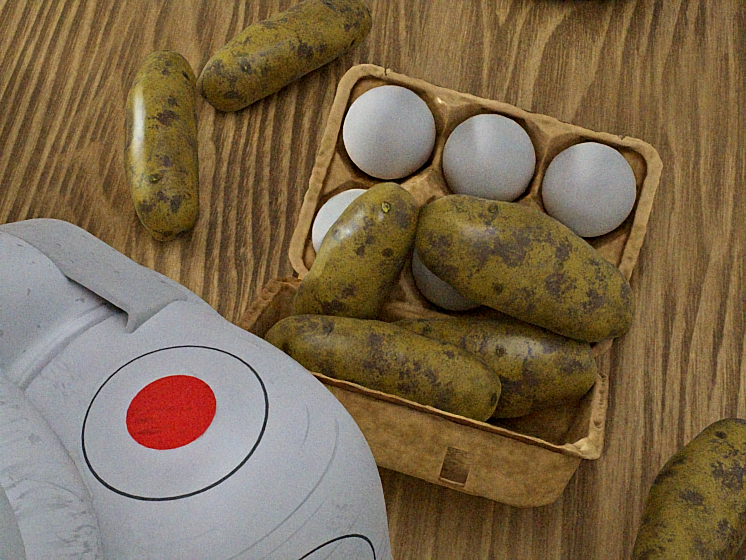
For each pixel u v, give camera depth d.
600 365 0.780
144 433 0.366
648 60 0.904
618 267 0.757
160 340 0.390
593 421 0.693
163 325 0.398
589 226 0.743
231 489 0.359
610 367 0.780
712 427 0.732
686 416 0.768
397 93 0.747
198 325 0.399
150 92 0.788
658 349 0.789
